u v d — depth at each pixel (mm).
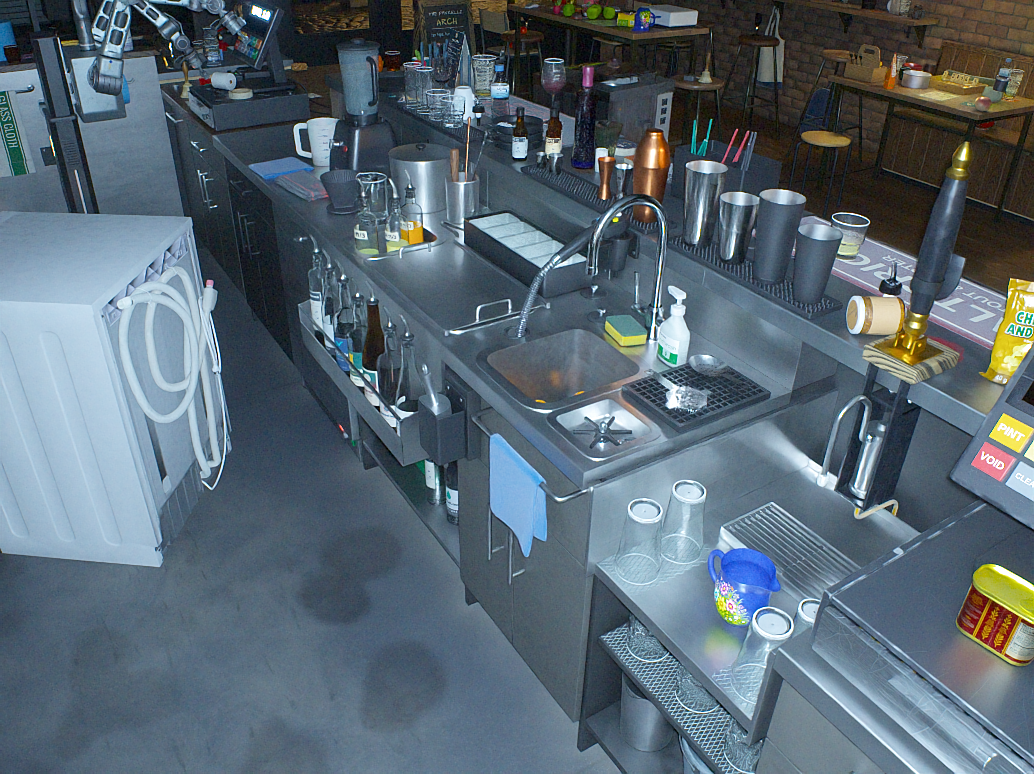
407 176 2371
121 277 2145
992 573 1028
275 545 2564
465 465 2050
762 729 1306
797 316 1629
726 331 1872
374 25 7085
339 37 6975
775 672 1225
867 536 1692
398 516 2690
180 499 2601
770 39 6219
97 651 2195
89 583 2406
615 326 1908
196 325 2585
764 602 1431
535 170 2360
